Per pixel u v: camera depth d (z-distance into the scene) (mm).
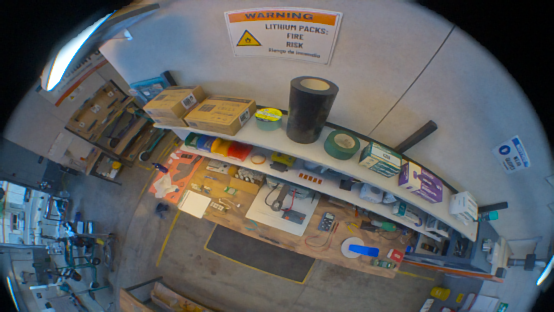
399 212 784
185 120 543
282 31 187
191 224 2149
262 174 1244
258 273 2006
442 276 1838
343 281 1954
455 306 1086
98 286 1828
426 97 239
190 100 505
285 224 1229
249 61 356
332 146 504
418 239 1137
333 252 1190
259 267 2012
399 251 1106
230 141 940
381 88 312
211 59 350
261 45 264
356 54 215
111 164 2226
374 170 543
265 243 2076
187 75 458
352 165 557
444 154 413
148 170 2350
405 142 482
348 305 1865
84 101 743
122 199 2254
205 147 945
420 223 811
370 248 981
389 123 455
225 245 2076
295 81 314
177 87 488
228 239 2092
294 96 341
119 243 2086
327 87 322
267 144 578
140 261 2028
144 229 2138
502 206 277
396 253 1103
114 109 1452
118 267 1989
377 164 495
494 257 360
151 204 2220
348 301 1880
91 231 1970
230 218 1256
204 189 1308
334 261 1175
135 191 2276
